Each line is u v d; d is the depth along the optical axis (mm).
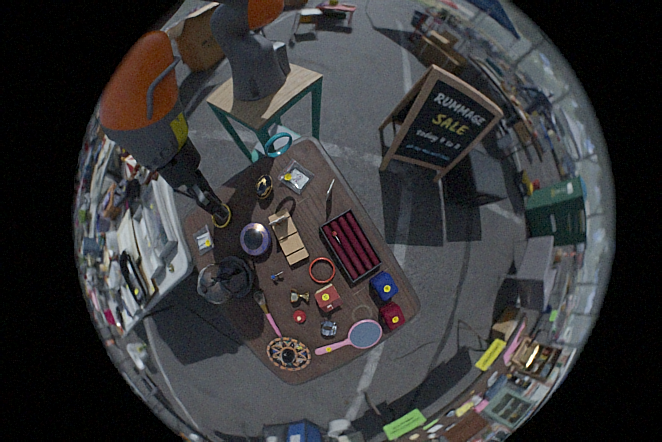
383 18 2178
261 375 955
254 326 423
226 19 130
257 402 856
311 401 968
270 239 453
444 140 969
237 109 473
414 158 1194
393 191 1365
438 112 774
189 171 173
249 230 429
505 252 1542
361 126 1413
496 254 1501
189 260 428
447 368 1211
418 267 1310
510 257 1557
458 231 1427
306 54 1496
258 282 449
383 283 450
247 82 407
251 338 413
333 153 1332
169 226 395
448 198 1382
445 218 1418
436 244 1366
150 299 323
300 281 470
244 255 453
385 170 1382
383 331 483
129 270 273
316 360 435
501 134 1934
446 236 1395
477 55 3084
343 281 489
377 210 1320
